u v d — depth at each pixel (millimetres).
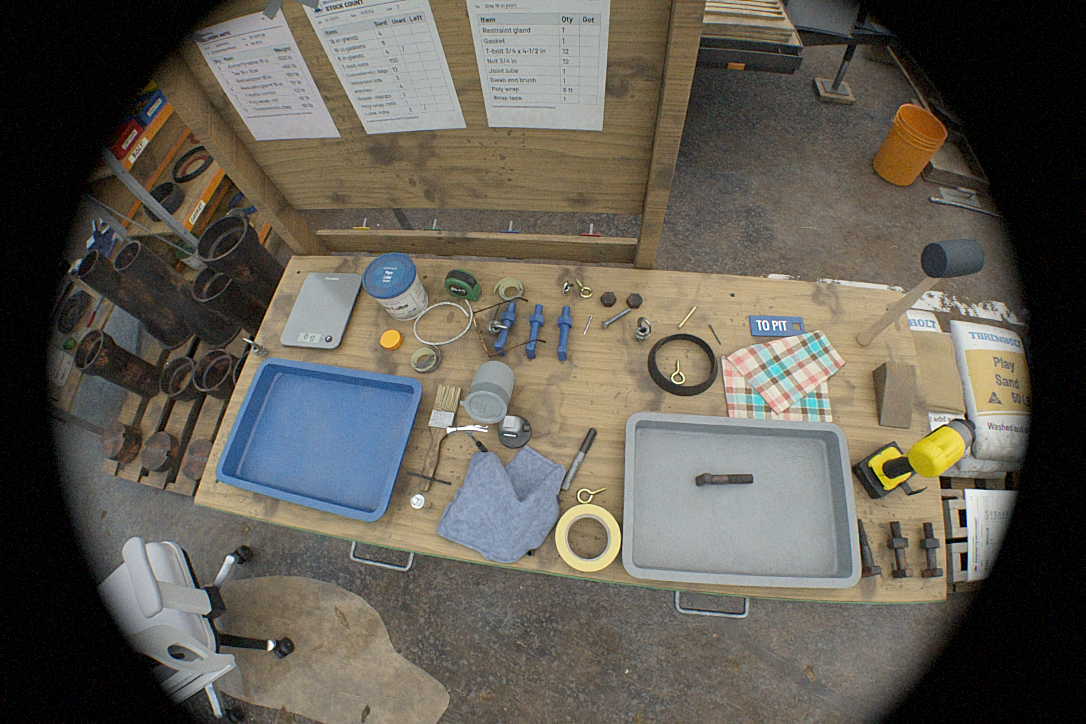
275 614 1565
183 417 1832
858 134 2328
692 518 784
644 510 799
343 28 631
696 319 957
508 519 757
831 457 786
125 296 1681
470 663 1449
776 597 719
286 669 1477
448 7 593
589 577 766
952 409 1214
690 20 519
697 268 2027
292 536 1690
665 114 659
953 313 1802
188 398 1841
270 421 950
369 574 1605
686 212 2173
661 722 1315
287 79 725
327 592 1587
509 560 772
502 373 858
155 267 1553
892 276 1912
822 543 740
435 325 1017
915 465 628
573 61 655
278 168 944
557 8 580
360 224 2364
